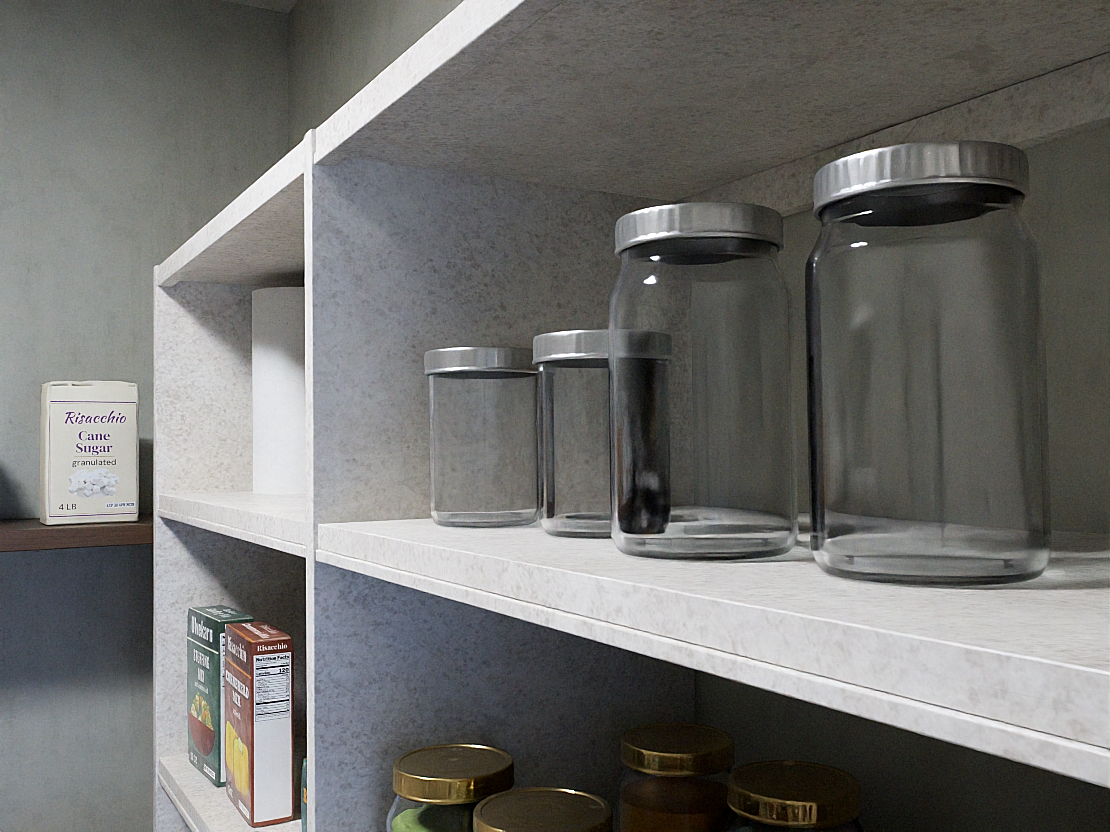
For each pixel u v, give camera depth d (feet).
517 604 1.660
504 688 2.811
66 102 6.217
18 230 6.063
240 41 6.755
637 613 1.386
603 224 3.027
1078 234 2.091
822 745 2.690
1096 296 2.058
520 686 2.836
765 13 1.785
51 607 6.081
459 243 2.790
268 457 4.258
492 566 1.751
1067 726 0.856
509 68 2.029
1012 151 1.349
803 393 2.757
